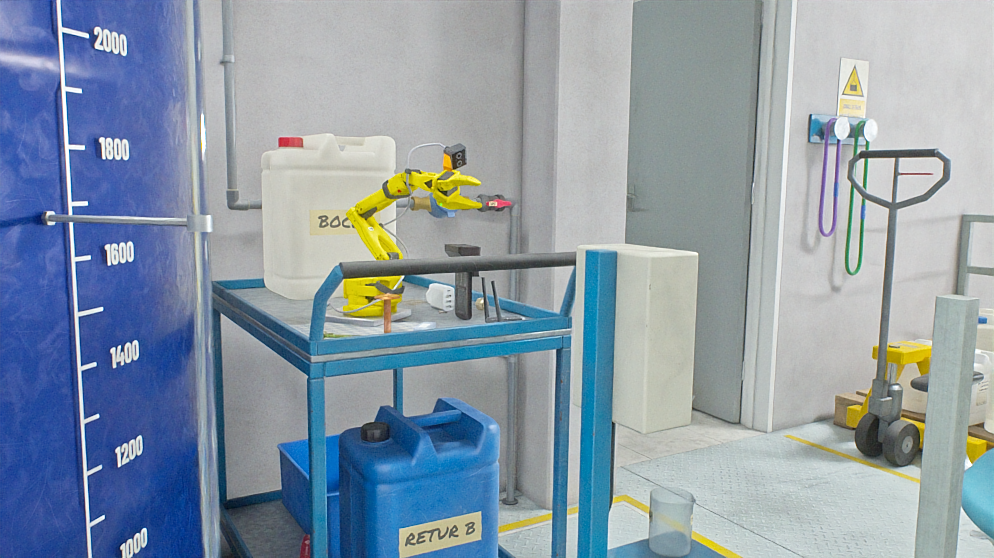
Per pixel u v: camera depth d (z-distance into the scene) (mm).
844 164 3502
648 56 3970
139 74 976
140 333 1001
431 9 2400
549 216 2502
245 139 2162
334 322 1596
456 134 2493
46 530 850
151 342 1032
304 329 1525
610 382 1343
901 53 3620
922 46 3696
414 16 2374
